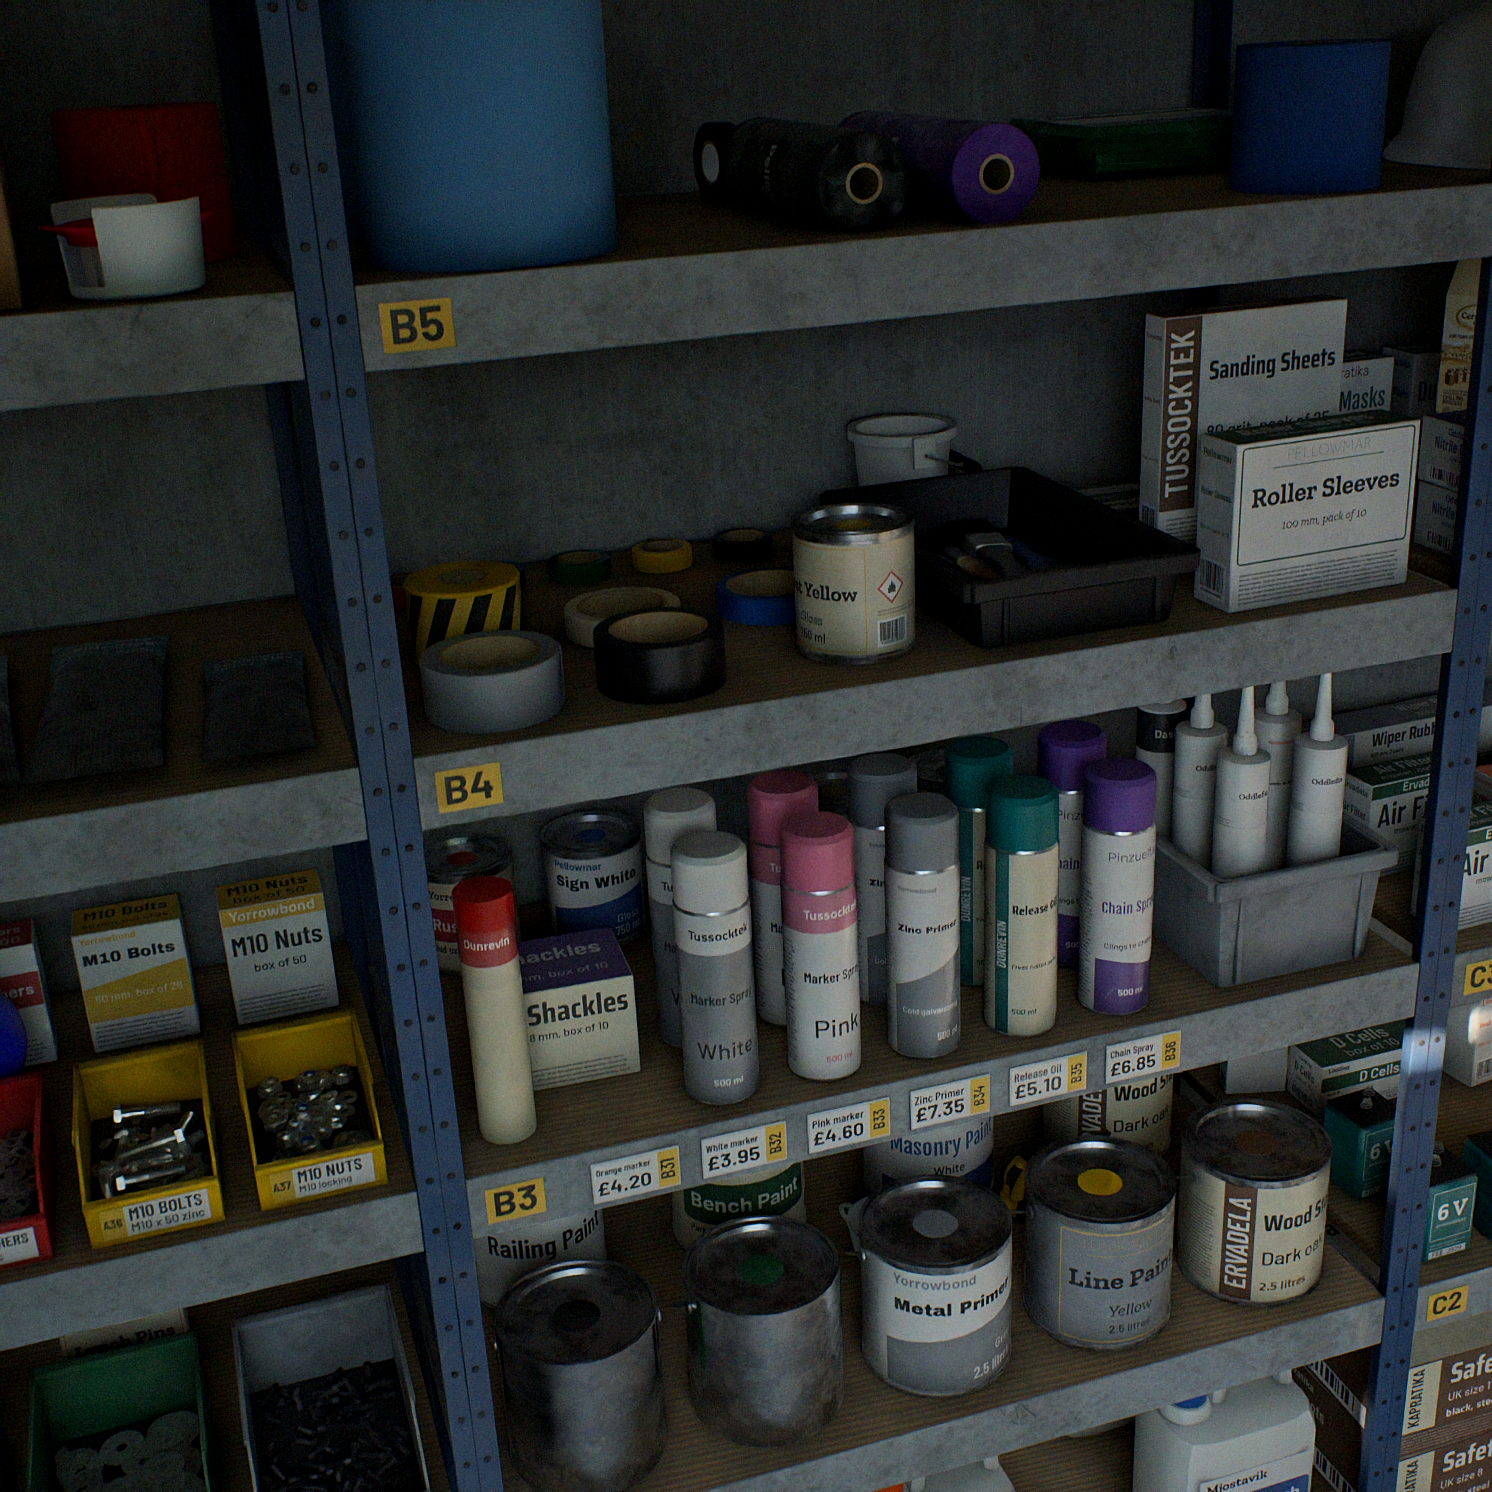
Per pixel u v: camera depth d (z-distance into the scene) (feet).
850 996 5.316
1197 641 5.166
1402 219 4.910
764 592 5.655
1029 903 5.393
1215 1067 7.753
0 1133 5.183
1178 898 5.886
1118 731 7.174
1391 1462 6.660
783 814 5.414
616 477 6.174
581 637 5.293
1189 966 5.923
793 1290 5.783
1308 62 4.851
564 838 6.222
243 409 5.715
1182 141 5.551
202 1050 5.228
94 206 4.264
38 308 4.053
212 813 4.430
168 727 4.845
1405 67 6.583
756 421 6.263
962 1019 5.684
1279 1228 6.224
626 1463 5.672
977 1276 5.860
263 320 4.080
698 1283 5.806
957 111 6.114
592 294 4.292
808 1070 5.383
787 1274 5.857
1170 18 6.239
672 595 5.443
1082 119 5.820
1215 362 5.469
